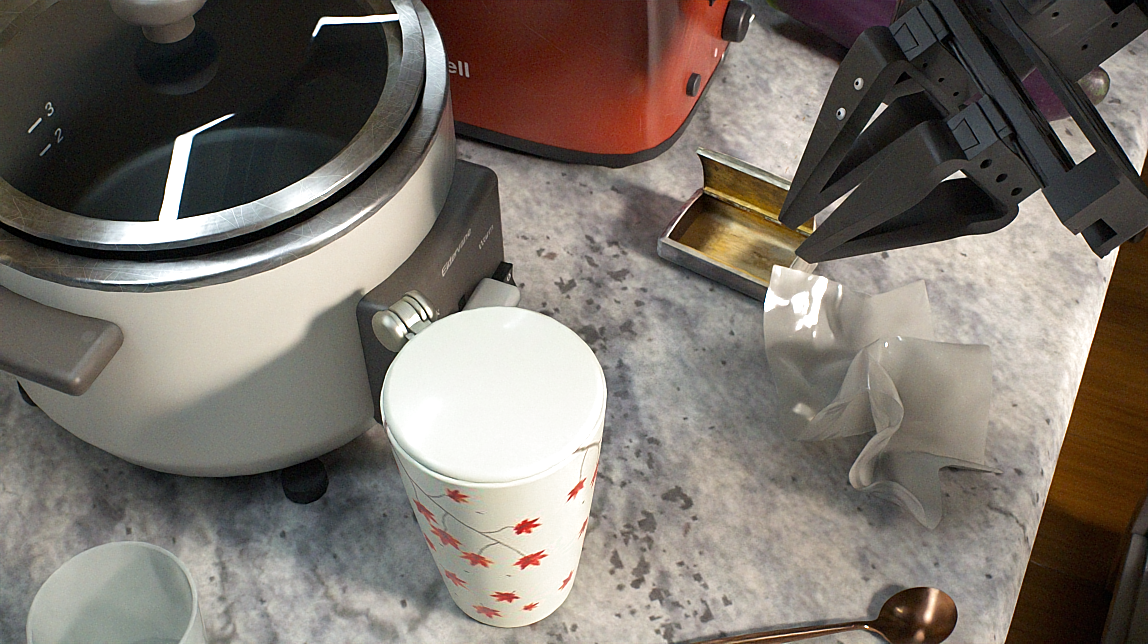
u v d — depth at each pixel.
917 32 0.571
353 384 0.714
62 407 0.717
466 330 0.641
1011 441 0.769
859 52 0.577
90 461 0.773
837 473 0.760
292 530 0.745
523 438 0.605
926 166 0.542
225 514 0.752
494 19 0.832
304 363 0.686
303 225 0.644
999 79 0.544
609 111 0.856
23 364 0.632
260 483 0.763
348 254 0.658
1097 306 0.829
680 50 0.850
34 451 0.778
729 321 0.822
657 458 0.767
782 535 0.738
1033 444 0.767
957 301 0.827
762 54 0.956
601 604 0.716
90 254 0.630
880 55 0.569
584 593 0.720
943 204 0.575
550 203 0.879
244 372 0.676
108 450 0.728
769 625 0.708
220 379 0.676
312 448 0.733
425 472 0.604
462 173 0.727
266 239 0.639
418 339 0.640
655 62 0.837
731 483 0.757
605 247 0.857
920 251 0.850
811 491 0.753
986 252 0.849
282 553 0.737
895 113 0.602
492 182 0.728
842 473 0.759
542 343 0.635
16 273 0.643
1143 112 0.917
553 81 0.848
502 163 0.900
